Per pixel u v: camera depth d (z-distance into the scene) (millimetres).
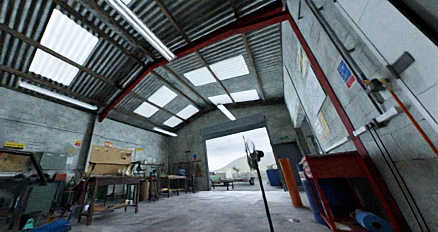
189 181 8007
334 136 2180
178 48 4245
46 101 5398
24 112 4835
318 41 1759
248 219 2372
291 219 2251
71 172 5462
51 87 4998
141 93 6540
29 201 3210
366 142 1440
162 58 4771
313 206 2103
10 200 4127
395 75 902
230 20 3357
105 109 6610
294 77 3438
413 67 797
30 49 4025
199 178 8251
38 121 5067
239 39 3865
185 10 3299
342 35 1294
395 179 1203
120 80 5689
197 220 2470
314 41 1860
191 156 9039
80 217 2814
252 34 3663
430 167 880
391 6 811
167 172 9831
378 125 1150
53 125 5384
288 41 3000
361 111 1363
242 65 4816
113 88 5933
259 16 2875
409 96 867
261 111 7206
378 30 934
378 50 980
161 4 3110
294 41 2628
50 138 5215
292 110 5172
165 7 3246
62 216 3341
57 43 4064
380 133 1208
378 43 963
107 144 6889
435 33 672
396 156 1117
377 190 1298
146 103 7277
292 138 6101
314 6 1494
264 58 4385
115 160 3719
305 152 5559
